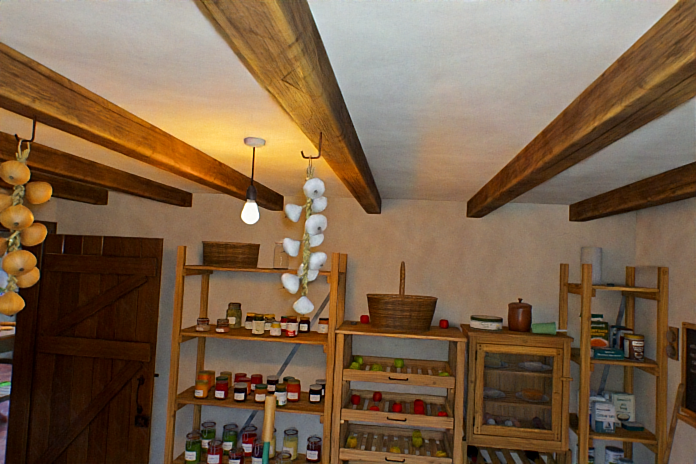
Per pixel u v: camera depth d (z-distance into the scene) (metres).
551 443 2.599
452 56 0.935
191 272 2.910
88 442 3.167
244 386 2.827
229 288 3.222
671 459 2.462
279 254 3.195
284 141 1.691
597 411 2.586
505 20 0.789
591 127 1.020
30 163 1.859
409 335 2.604
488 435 2.640
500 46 0.883
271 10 0.590
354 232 3.145
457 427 2.551
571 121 1.144
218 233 3.253
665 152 1.600
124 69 1.082
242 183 2.388
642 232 2.858
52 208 3.366
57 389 3.222
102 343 3.168
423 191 2.726
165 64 1.042
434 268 3.071
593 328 2.735
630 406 2.682
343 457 2.614
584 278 2.576
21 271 1.057
